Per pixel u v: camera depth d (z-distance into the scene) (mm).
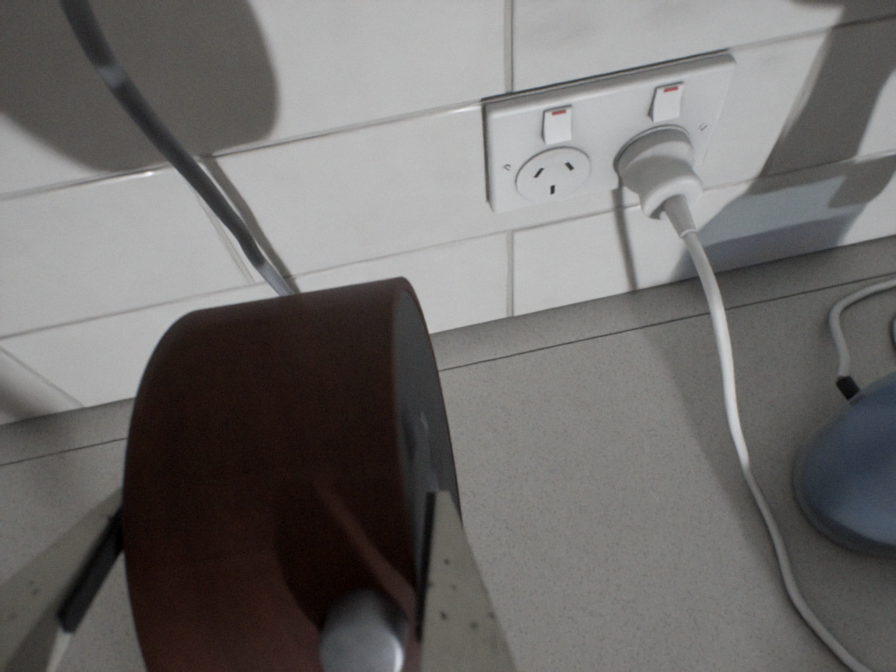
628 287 501
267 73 288
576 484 448
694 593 413
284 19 269
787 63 342
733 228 461
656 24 305
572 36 302
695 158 376
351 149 333
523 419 470
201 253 376
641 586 417
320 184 349
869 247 512
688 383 474
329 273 415
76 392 474
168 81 282
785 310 494
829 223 480
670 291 507
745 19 313
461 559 129
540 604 416
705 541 426
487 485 451
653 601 413
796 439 451
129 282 385
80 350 433
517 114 322
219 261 385
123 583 439
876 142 411
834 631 399
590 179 373
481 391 482
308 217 368
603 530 433
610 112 333
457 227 401
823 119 383
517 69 311
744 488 439
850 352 476
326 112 311
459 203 383
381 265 419
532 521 439
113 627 428
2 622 116
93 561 131
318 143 326
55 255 356
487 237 417
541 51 306
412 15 278
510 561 429
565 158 352
